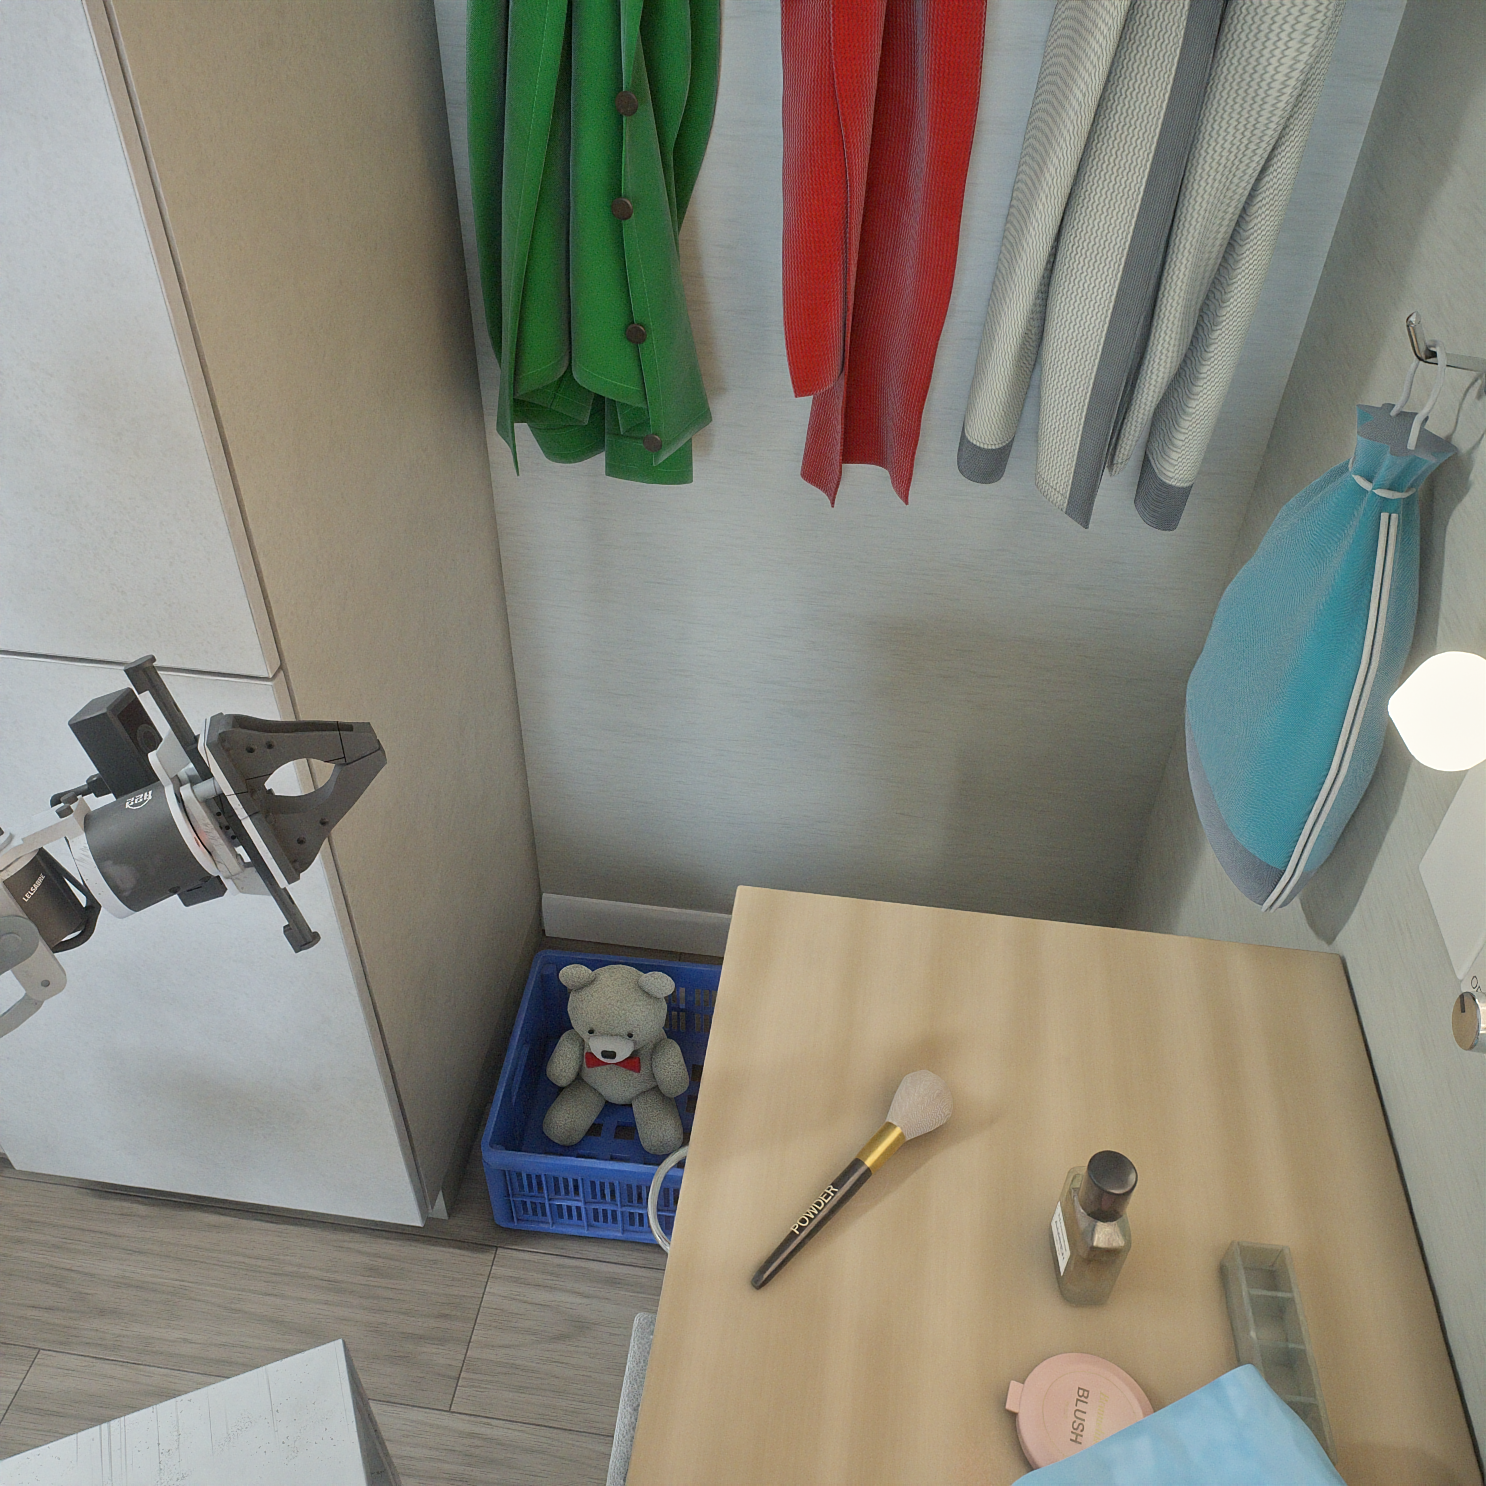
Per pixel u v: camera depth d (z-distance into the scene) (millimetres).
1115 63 998
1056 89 1030
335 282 1004
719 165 1201
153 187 760
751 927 973
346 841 1143
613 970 1588
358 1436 969
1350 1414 718
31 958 627
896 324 1239
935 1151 835
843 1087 870
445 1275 1549
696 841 1788
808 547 1457
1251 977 947
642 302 1118
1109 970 949
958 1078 877
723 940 1898
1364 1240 795
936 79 1045
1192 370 1161
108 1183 1629
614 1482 961
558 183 1083
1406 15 1044
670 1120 1638
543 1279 1548
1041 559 1426
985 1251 785
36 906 634
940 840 1725
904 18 1059
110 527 902
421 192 1160
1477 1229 736
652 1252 1576
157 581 928
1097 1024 913
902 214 1174
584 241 1092
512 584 1545
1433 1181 794
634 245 1089
